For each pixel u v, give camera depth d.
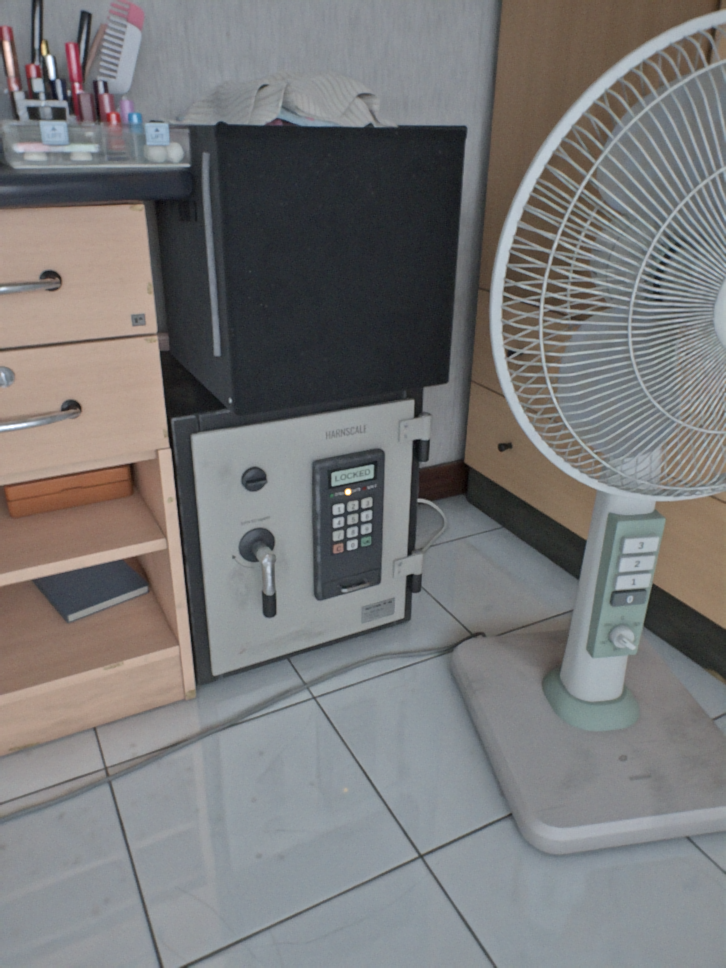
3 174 0.692
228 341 0.908
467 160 1.415
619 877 0.851
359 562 1.128
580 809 0.882
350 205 0.901
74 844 0.879
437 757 1.009
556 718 1.011
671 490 0.817
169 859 0.863
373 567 1.145
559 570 1.440
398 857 0.870
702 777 0.926
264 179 0.842
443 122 1.362
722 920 0.807
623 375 0.743
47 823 0.905
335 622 1.181
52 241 0.775
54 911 0.804
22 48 1.032
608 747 0.965
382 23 1.243
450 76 1.334
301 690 1.124
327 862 0.863
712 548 1.109
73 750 1.010
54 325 0.808
